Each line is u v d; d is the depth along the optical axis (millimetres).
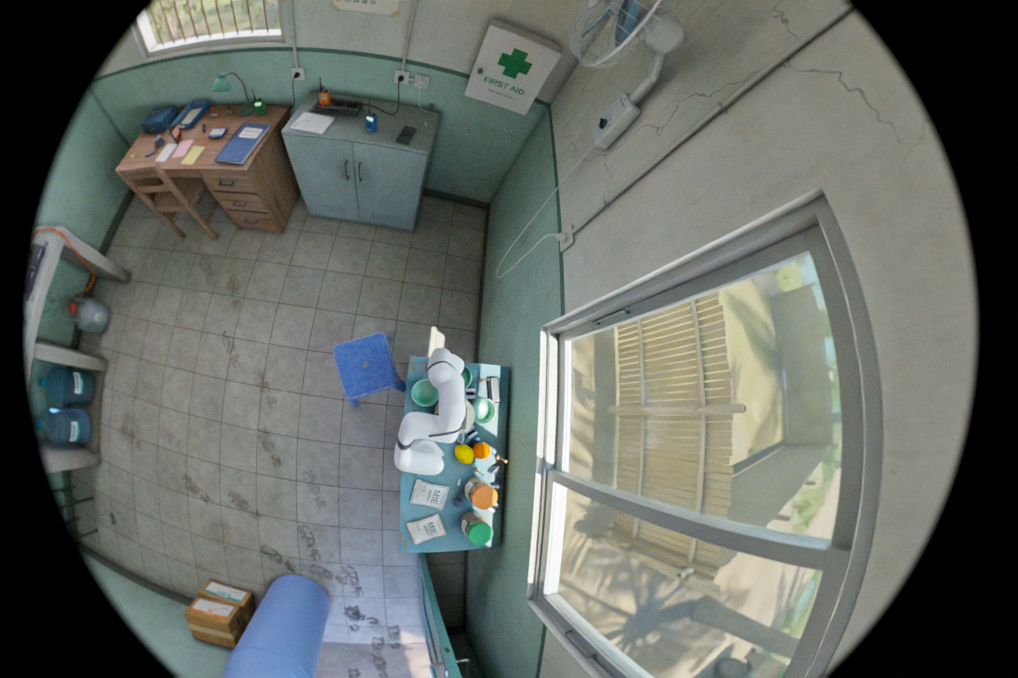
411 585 1458
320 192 1537
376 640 1210
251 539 1140
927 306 102
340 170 1370
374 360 1412
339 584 1281
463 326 2079
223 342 1391
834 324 270
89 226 696
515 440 1212
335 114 1149
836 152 204
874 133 132
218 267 1454
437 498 1069
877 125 122
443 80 1203
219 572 937
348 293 1818
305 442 1487
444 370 853
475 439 1217
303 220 1785
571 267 985
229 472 1213
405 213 1826
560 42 956
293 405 1513
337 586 1271
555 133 1236
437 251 2141
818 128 222
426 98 1316
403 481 1058
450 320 2053
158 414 1053
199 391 1245
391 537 1523
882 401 161
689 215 520
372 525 1503
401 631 1303
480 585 1299
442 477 1122
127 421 899
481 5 787
